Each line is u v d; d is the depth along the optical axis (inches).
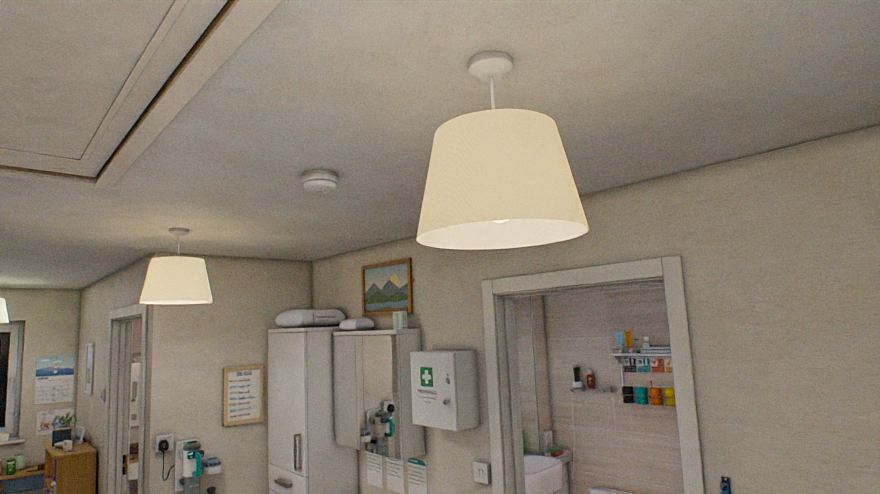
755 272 61.54
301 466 111.19
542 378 150.64
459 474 95.15
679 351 66.96
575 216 31.94
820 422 55.46
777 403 58.73
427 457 101.84
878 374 52.02
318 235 103.64
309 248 119.40
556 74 40.08
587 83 41.82
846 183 55.31
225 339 122.59
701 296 66.02
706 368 64.89
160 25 31.21
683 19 33.04
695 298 66.56
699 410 65.11
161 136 48.71
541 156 32.09
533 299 152.94
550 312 154.18
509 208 30.28
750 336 61.42
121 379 143.75
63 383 183.93
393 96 42.76
